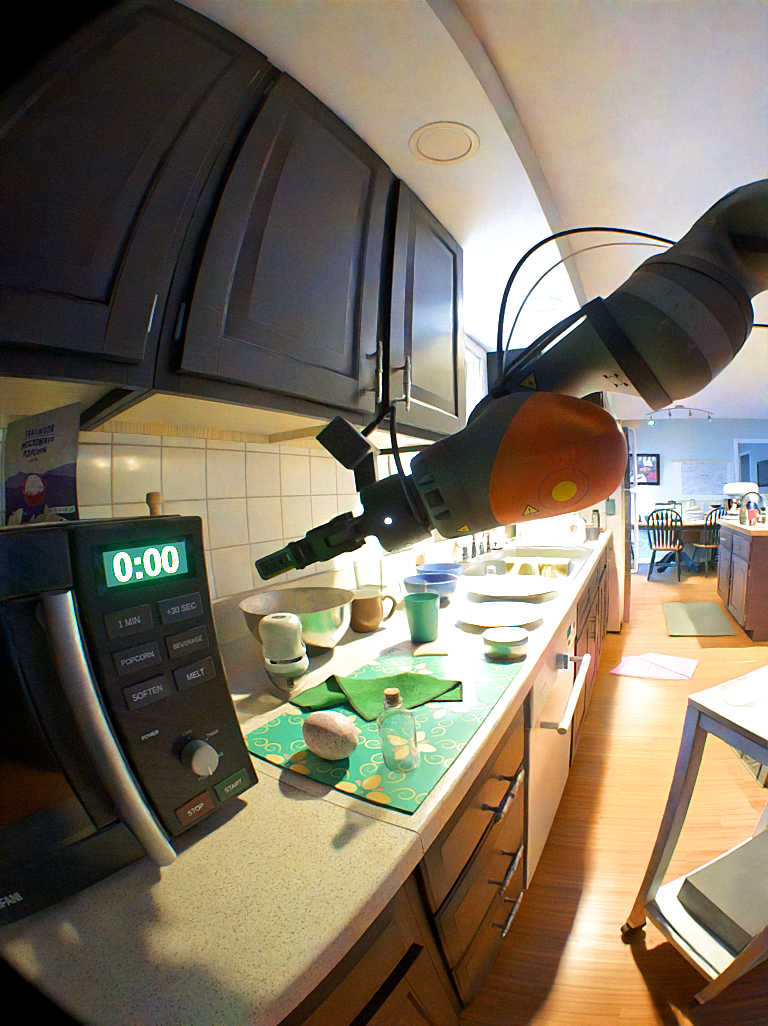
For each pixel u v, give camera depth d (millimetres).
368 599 852
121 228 246
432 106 542
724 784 1263
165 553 258
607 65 530
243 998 76
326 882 214
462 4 319
